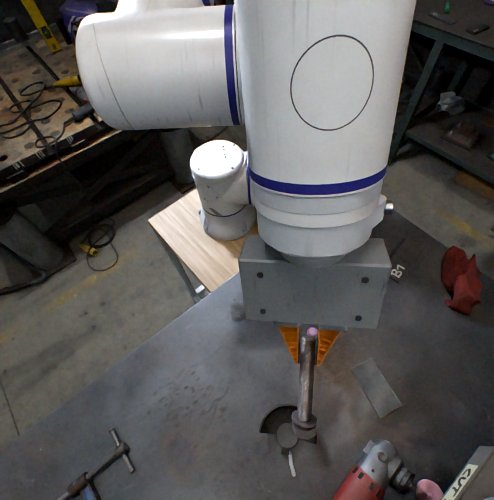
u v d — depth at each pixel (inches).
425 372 28.33
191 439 26.73
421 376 28.18
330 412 27.15
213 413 27.69
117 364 30.48
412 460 24.96
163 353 30.78
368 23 5.49
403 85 90.51
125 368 30.23
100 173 96.08
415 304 31.76
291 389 28.33
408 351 29.40
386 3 5.42
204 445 26.43
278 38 5.85
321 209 7.63
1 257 81.69
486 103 82.85
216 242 41.20
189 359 30.32
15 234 66.13
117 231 83.79
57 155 56.54
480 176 72.19
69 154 58.65
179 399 28.47
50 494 25.30
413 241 35.30
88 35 9.98
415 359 28.98
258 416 27.35
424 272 33.55
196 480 25.17
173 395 28.68
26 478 25.98
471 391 27.28
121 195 81.50
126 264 78.15
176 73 10.07
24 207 90.61
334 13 5.36
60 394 62.81
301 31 5.61
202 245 41.09
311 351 13.89
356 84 6.03
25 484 25.76
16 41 74.37
